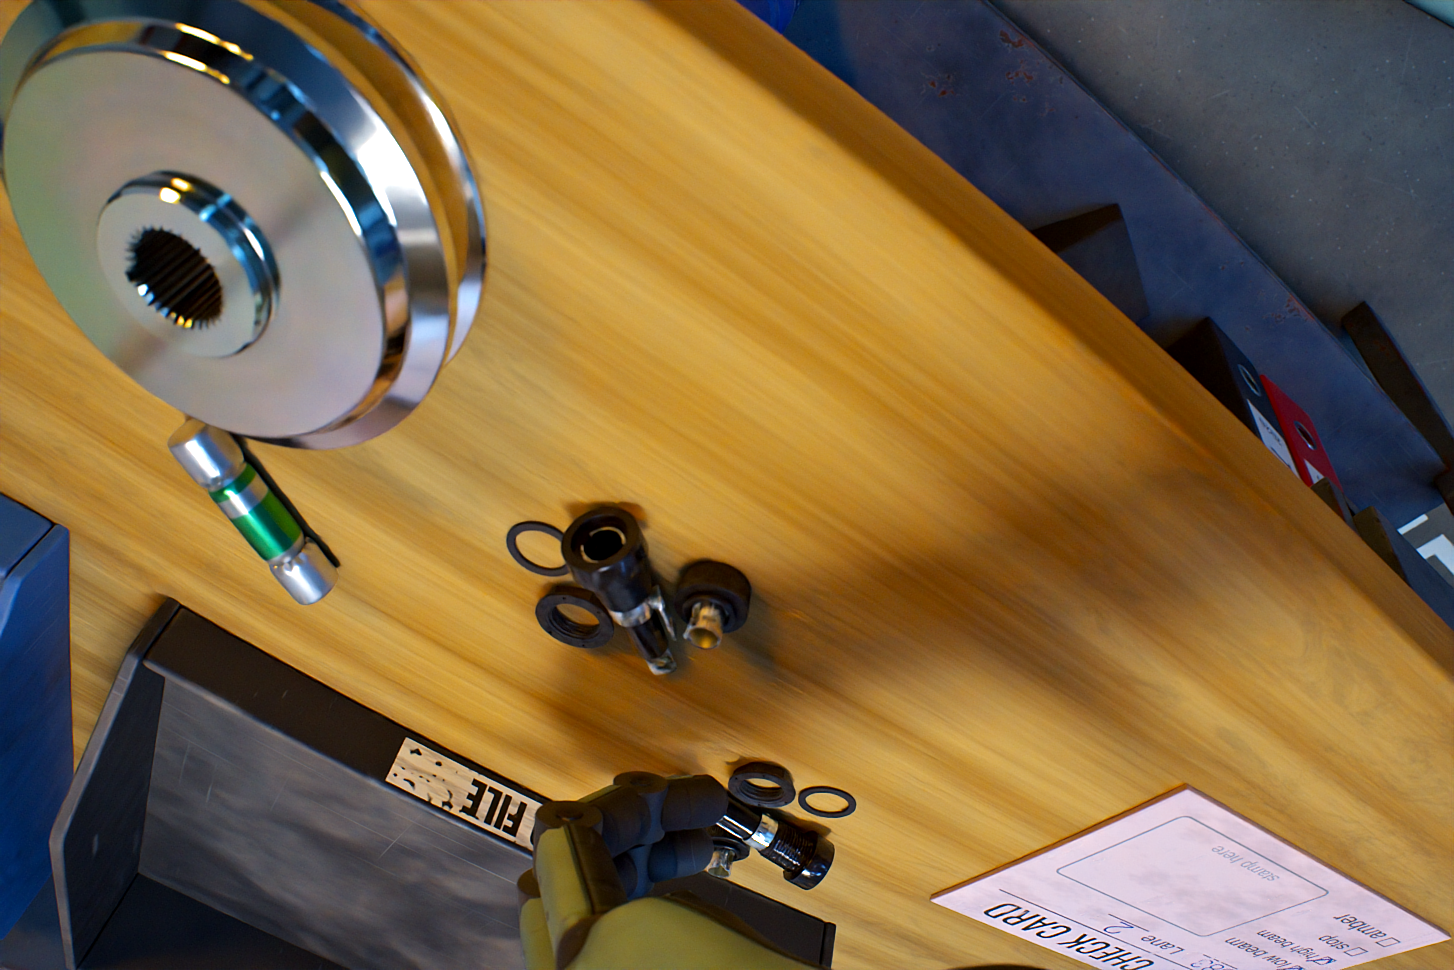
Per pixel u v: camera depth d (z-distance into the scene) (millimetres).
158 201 123
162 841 405
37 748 306
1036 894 277
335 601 234
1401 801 220
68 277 141
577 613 218
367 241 128
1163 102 943
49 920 440
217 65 113
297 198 124
